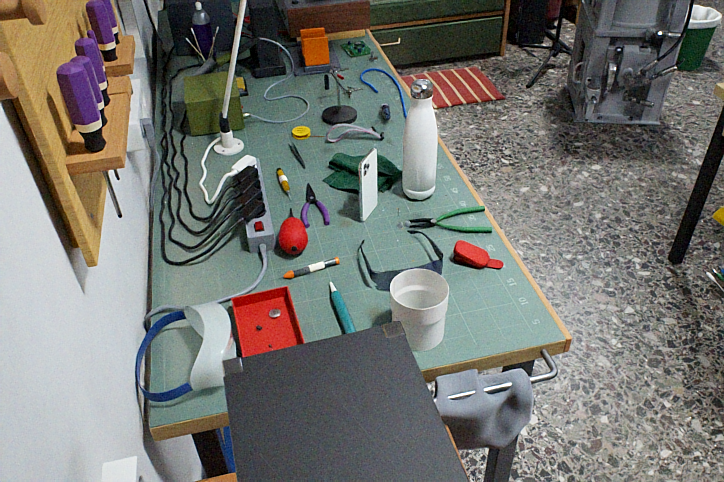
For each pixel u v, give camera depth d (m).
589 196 2.871
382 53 1.951
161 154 1.536
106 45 0.895
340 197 1.378
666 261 2.523
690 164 3.044
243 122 1.601
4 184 0.599
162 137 1.574
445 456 0.556
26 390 0.565
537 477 1.834
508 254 1.218
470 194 1.372
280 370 0.635
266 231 1.233
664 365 2.129
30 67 0.641
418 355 1.034
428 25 3.809
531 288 1.145
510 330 1.070
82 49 0.752
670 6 3.079
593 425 1.960
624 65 3.100
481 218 1.307
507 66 3.932
